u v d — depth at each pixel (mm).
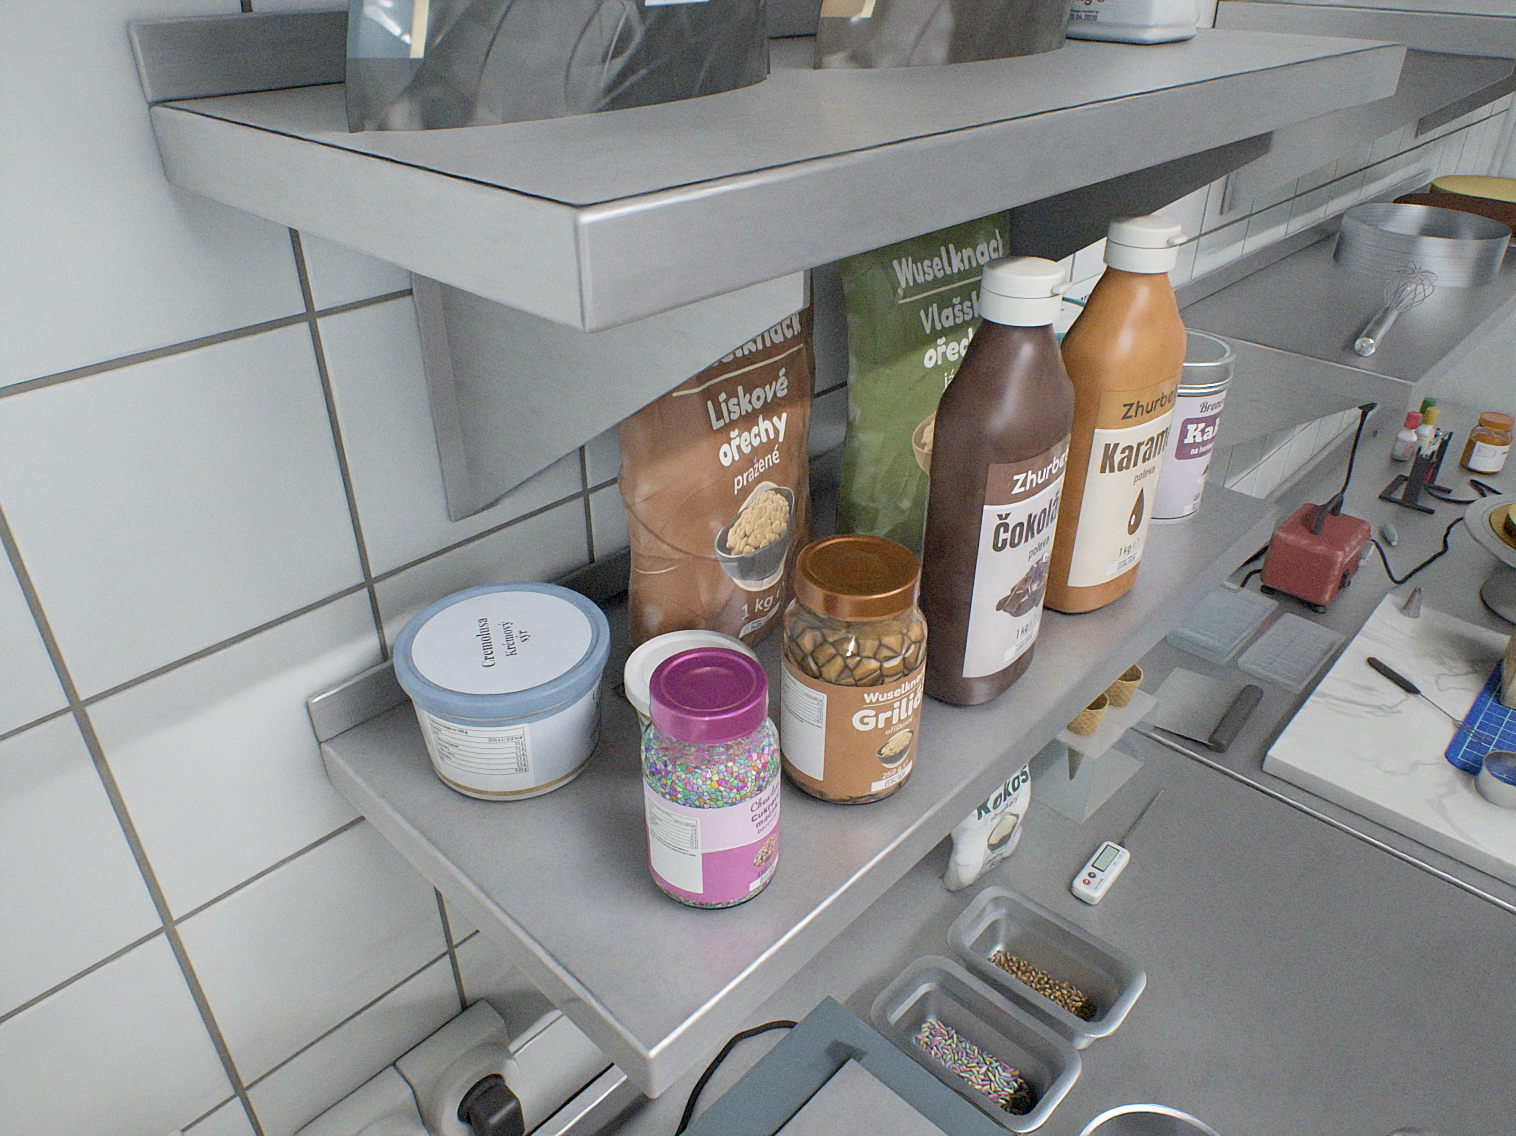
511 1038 822
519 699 507
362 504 559
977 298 689
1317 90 575
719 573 593
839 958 1090
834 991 1056
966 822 1107
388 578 588
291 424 514
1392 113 1098
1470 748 1314
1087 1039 977
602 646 544
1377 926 1121
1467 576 1728
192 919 574
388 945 689
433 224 302
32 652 464
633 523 561
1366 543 1630
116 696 499
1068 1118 941
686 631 573
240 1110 648
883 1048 792
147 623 498
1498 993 1047
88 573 470
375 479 559
